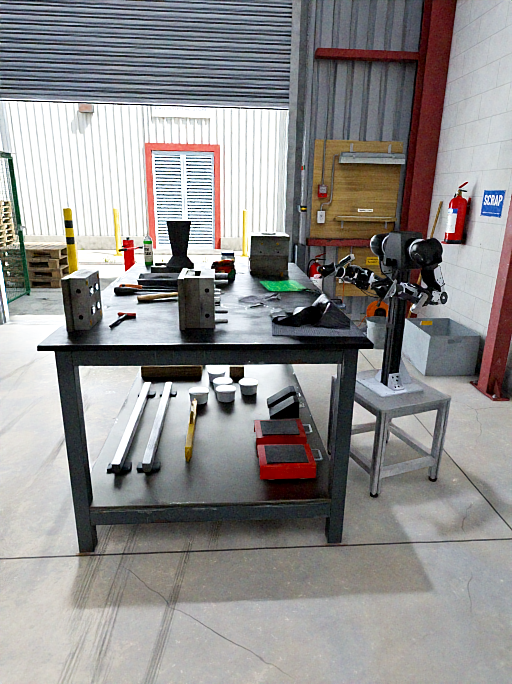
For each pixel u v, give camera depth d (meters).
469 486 2.354
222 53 4.352
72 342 1.595
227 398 2.714
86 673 1.411
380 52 4.402
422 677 1.418
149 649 1.488
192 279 1.729
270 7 4.267
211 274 1.800
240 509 1.866
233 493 1.910
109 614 1.608
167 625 1.572
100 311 1.904
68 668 1.425
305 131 4.680
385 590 1.727
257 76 4.451
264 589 1.721
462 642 1.532
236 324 1.847
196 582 1.746
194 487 1.944
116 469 2.006
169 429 2.410
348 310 5.335
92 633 1.538
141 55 4.331
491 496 2.279
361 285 2.343
